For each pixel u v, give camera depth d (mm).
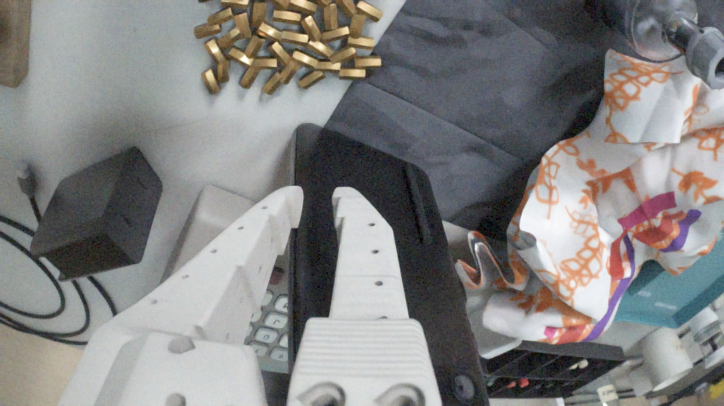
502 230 274
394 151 218
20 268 258
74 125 181
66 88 165
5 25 121
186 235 209
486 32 174
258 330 254
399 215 185
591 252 212
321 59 175
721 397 1054
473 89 195
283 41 165
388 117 203
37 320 316
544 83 195
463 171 233
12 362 303
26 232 225
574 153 220
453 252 287
